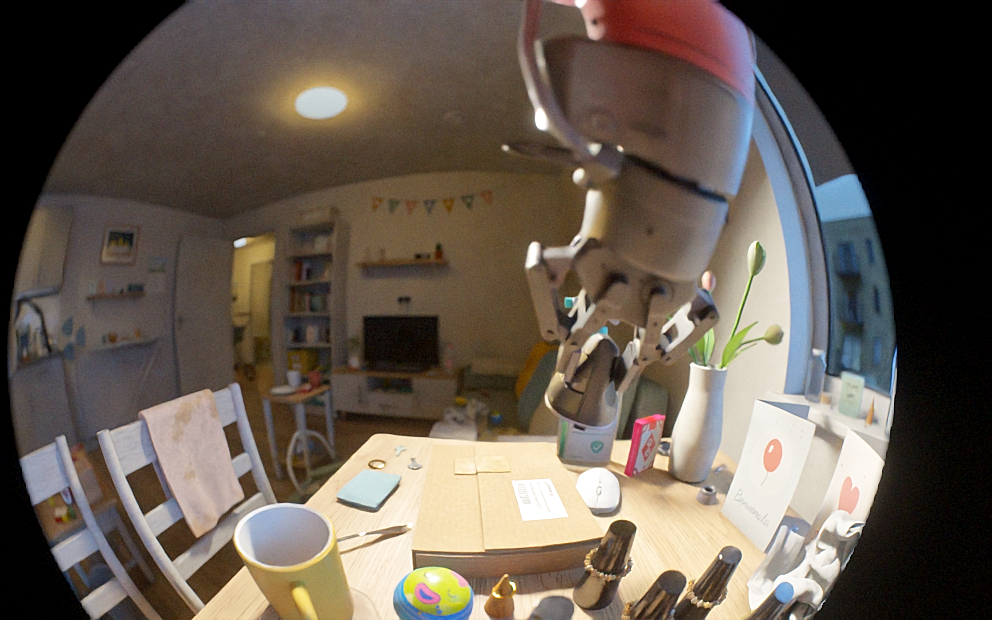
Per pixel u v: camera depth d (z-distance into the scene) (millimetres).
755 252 210
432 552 242
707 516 258
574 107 78
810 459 207
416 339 2722
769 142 234
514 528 269
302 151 1908
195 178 1695
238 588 169
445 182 2684
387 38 800
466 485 363
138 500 861
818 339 276
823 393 231
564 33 680
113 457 178
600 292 161
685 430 363
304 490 1232
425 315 2680
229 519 392
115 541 379
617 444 542
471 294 2815
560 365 223
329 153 2046
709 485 303
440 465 416
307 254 2681
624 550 173
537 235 2652
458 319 2863
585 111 78
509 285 2757
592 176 100
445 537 262
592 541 240
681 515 281
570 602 123
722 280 579
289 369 2856
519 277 2734
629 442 544
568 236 2471
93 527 101
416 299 2888
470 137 1950
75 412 905
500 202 2649
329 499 366
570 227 2370
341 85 1158
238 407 492
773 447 183
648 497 344
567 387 239
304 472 1740
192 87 590
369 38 778
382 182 2758
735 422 517
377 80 1171
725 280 564
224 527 370
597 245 143
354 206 2832
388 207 2791
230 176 1949
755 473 206
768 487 174
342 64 957
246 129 1321
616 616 162
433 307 2878
